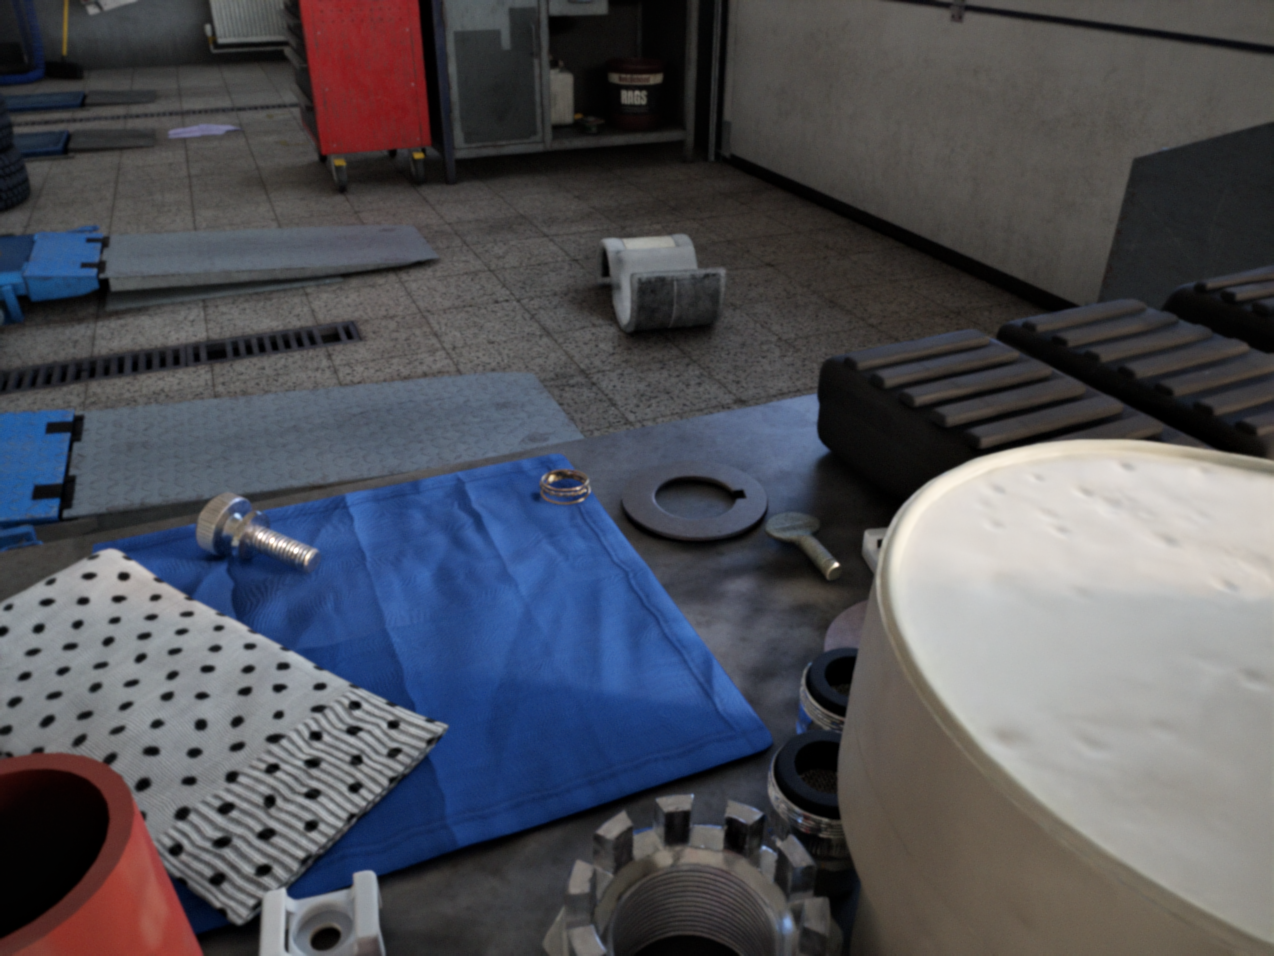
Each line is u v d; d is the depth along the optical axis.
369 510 0.324
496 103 4.142
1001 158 3.002
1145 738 0.122
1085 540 0.161
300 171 4.436
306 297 3.008
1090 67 2.635
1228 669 0.134
